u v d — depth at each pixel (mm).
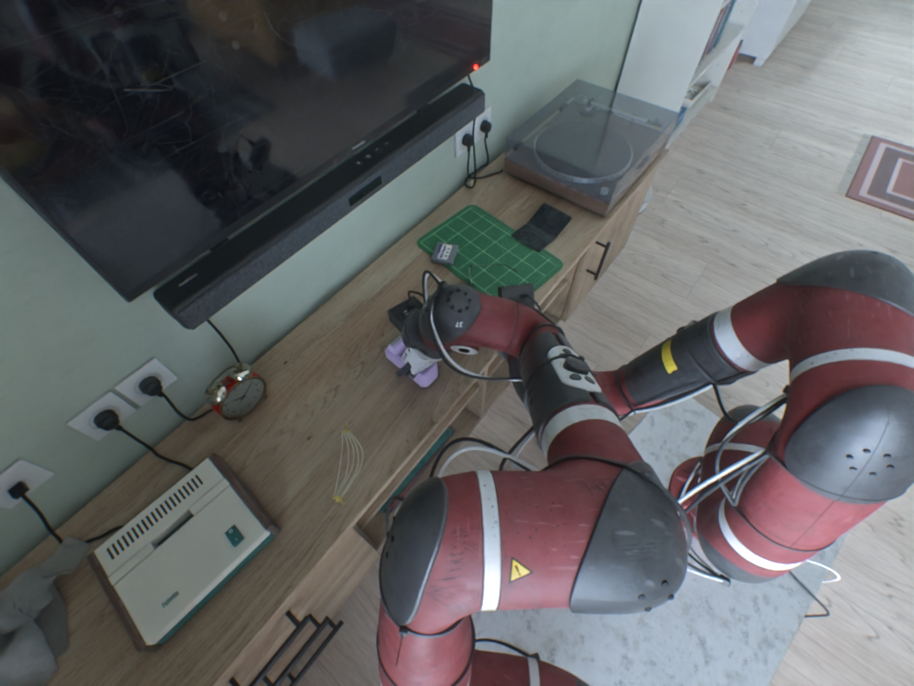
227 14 603
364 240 1215
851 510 430
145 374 870
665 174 2248
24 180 523
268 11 643
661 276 1867
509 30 1253
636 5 1861
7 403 706
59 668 737
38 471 796
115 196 607
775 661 864
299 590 848
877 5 3323
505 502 341
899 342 389
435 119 1071
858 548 1274
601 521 331
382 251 1308
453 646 409
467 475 370
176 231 700
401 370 904
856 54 2907
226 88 651
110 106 552
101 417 827
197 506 825
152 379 874
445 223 1322
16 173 514
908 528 1301
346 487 892
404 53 886
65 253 664
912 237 1965
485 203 1373
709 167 2273
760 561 574
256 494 890
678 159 2316
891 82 2702
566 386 505
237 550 782
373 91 872
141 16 532
